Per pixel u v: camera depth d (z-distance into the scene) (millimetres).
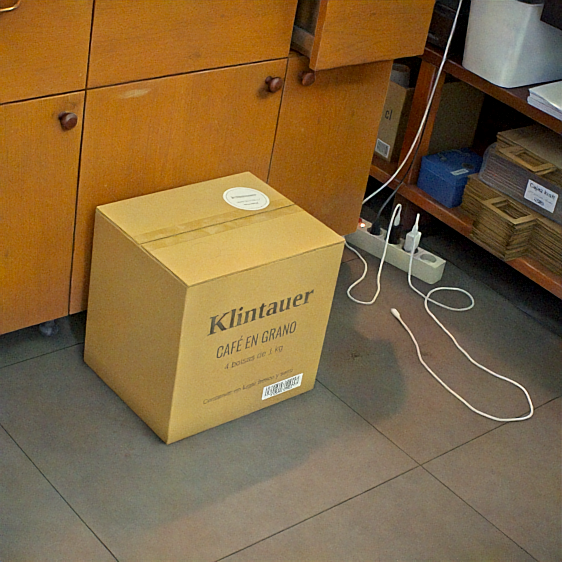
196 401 2009
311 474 2014
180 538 1829
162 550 1799
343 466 2046
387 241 2630
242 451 2037
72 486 1888
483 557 1899
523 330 2529
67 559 1747
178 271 1872
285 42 2169
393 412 2204
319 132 2363
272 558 1824
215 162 2213
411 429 2167
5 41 1767
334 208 2523
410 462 2084
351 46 2180
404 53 2291
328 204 2502
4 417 2006
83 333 2259
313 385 2221
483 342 2462
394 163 2844
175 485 1933
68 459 1943
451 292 2618
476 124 2979
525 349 2465
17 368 2130
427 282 2636
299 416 2148
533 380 2369
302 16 2172
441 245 2800
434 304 2562
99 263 2045
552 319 2589
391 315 2496
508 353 2441
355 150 2468
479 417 2232
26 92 1844
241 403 2098
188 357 1934
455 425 2199
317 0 2130
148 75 1994
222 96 2135
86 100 1934
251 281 1940
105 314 2073
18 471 1896
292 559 1829
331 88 2318
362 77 2362
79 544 1779
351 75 2337
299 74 2236
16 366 2135
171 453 2001
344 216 2560
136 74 1976
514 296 2649
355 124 2424
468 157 2752
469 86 2878
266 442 2069
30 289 2068
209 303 1898
